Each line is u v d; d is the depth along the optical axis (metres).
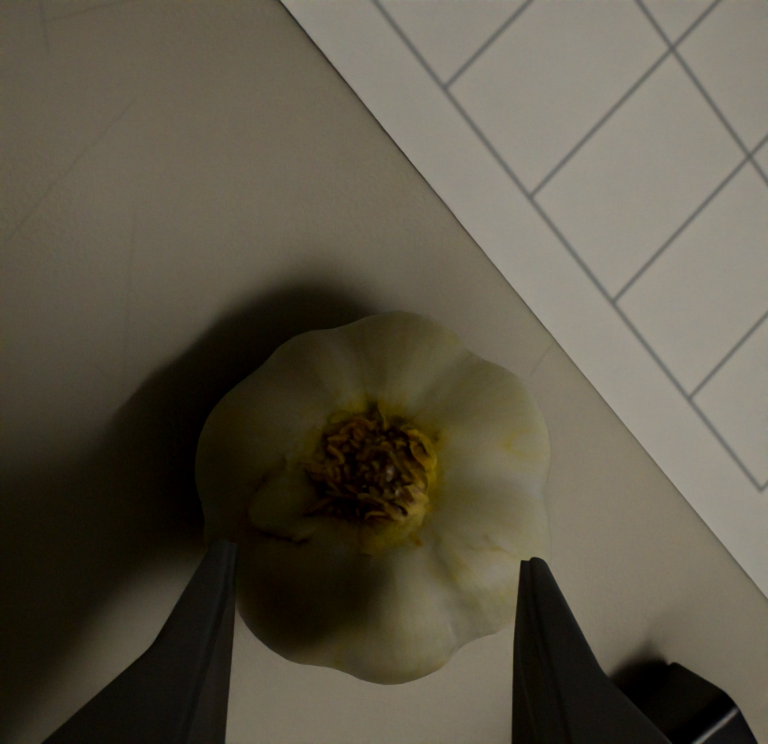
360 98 0.318
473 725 0.350
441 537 0.295
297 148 0.316
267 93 0.312
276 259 0.318
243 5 0.308
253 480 0.299
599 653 0.358
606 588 0.356
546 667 0.248
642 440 0.352
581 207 0.338
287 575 0.294
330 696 0.338
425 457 0.297
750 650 0.371
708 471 0.359
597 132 0.336
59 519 0.312
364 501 0.294
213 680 0.250
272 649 0.301
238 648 0.329
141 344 0.312
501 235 0.333
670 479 0.356
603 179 0.338
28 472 0.309
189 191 0.310
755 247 0.353
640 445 0.353
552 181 0.335
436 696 0.346
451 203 0.328
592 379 0.346
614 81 0.336
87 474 0.313
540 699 0.248
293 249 0.319
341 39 0.314
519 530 0.299
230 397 0.305
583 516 0.351
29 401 0.307
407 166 0.324
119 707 0.234
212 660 0.247
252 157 0.313
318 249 0.321
